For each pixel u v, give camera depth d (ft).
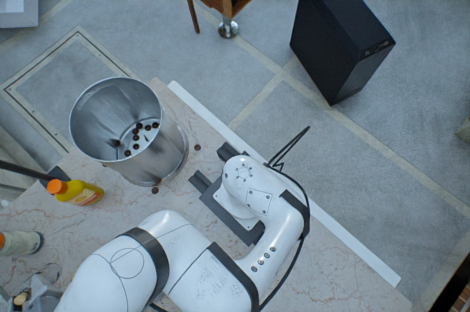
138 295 0.992
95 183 2.808
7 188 4.324
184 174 2.807
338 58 4.853
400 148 5.661
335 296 2.485
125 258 1.013
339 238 2.619
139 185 2.776
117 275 0.966
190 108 2.997
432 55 6.190
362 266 2.543
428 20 6.423
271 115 5.925
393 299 2.469
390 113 5.863
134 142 2.890
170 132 2.341
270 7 6.641
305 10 5.093
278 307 2.473
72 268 2.604
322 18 4.748
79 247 2.651
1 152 5.581
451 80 6.021
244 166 1.705
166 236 1.167
